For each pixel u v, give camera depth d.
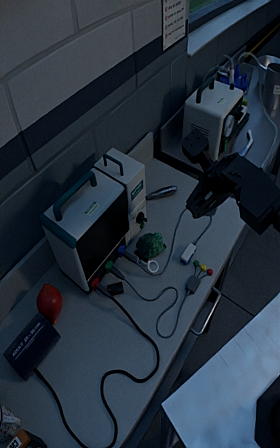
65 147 0.797
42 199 0.793
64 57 0.678
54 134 0.744
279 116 1.326
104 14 0.726
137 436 1.076
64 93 0.721
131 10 0.804
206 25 1.359
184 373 1.511
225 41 1.434
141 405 0.661
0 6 0.486
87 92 0.786
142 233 0.954
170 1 0.922
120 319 0.784
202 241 0.925
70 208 0.723
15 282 0.784
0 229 0.709
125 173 0.792
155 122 1.153
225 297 1.752
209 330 1.639
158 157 1.288
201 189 0.602
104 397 0.670
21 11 0.529
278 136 1.235
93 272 0.789
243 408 0.646
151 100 1.070
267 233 2.021
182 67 1.170
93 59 0.759
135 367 0.711
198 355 1.562
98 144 0.908
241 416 0.635
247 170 0.473
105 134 0.918
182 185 1.080
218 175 0.536
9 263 0.775
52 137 0.742
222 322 1.663
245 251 1.941
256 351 0.722
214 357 0.719
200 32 1.299
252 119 1.315
